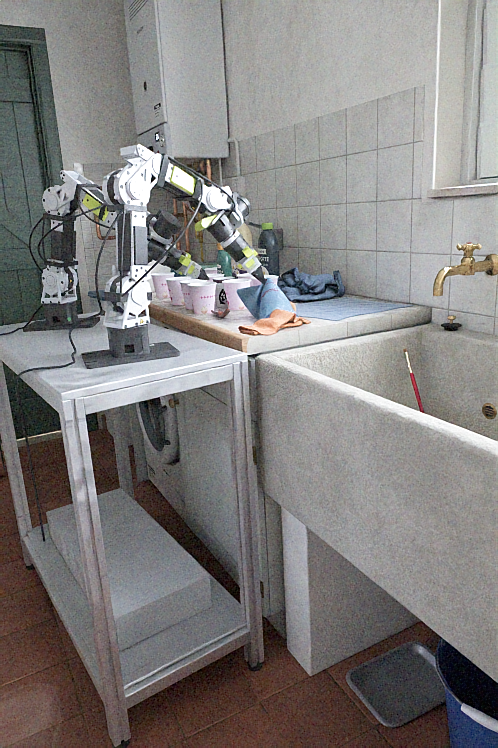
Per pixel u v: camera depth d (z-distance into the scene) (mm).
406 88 1532
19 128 2853
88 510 1127
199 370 1202
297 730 1312
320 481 1143
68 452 1083
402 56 1524
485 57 1445
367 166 1711
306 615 1414
